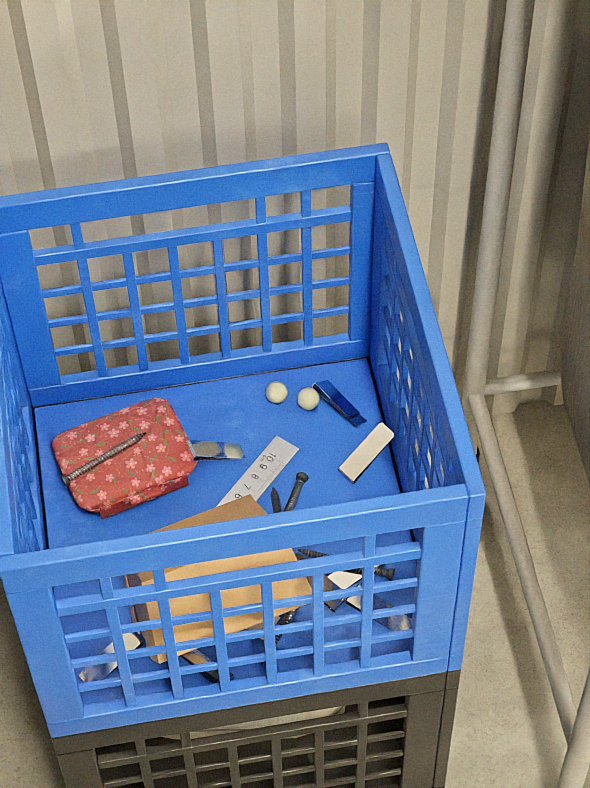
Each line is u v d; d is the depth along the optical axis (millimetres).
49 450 1508
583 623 1718
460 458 1184
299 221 1399
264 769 1618
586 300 1413
